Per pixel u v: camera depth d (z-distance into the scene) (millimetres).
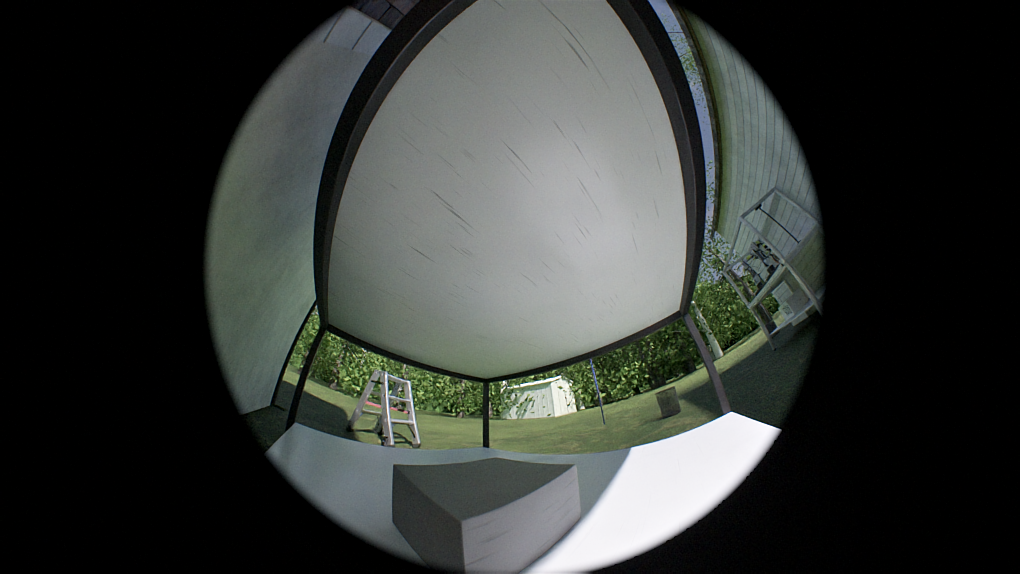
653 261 364
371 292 398
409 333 578
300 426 223
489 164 215
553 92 149
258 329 310
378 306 448
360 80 87
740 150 915
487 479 169
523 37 98
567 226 292
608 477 252
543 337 620
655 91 126
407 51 83
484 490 131
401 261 328
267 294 368
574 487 166
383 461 309
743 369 1045
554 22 81
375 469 234
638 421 1592
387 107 138
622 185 236
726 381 1132
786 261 479
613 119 167
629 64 108
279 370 563
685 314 570
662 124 158
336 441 291
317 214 191
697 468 111
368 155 177
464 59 114
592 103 155
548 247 323
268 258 325
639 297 476
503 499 109
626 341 716
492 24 84
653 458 259
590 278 393
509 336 596
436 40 90
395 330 565
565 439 1720
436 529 56
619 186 238
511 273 368
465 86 139
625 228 296
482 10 68
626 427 1507
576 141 194
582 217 280
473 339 607
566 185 240
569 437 1804
